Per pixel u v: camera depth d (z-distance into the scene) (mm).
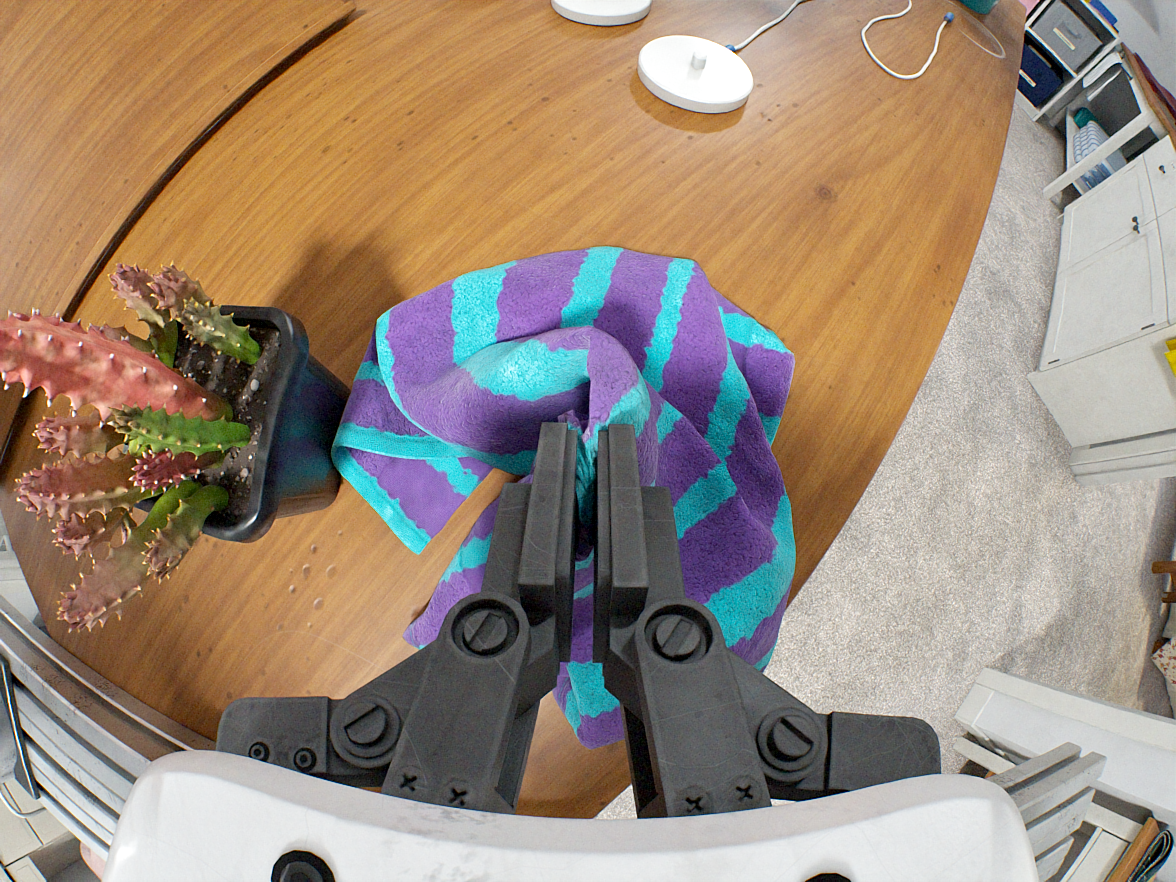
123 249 186
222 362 119
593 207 189
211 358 119
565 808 152
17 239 126
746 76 193
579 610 139
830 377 180
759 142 198
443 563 167
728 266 186
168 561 80
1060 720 599
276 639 159
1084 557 1016
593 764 156
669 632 59
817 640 983
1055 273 1182
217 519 110
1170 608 951
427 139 194
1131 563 1011
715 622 59
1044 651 967
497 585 70
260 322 117
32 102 91
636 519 71
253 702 52
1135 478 792
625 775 155
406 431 163
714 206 191
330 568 165
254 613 161
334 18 197
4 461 163
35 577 154
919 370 182
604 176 192
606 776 155
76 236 161
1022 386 1097
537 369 114
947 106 215
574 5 200
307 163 192
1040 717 666
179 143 178
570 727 158
